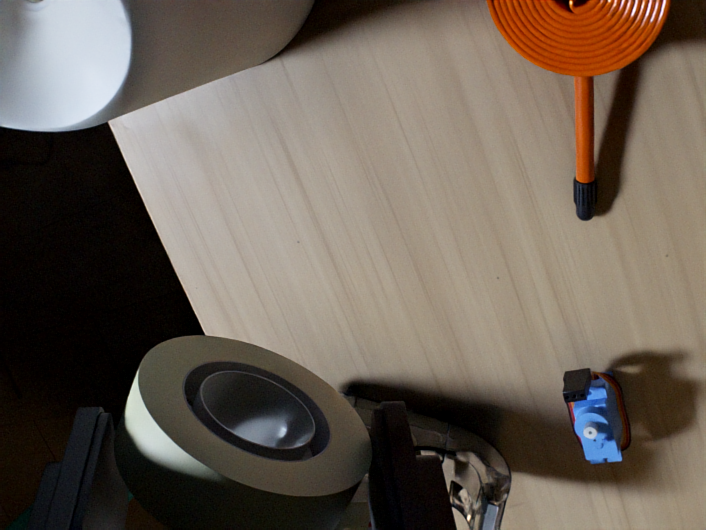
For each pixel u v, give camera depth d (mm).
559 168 260
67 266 1384
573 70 223
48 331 1472
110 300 1375
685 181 246
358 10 264
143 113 312
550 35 219
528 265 278
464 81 261
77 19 191
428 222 286
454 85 262
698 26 226
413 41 262
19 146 1319
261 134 296
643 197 253
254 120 295
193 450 149
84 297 1397
